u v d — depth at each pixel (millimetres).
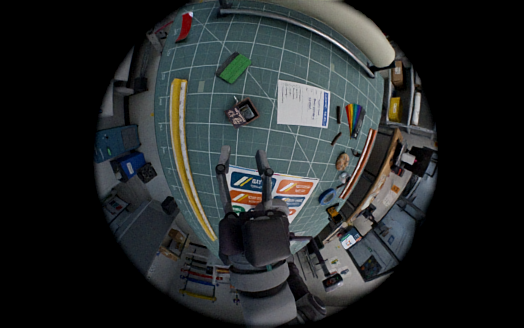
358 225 1246
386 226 2846
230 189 371
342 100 287
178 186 337
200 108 246
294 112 291
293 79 248
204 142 289
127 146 613
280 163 355
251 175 358
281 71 235
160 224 984
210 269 1073
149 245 542
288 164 361
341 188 488
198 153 299
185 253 1833
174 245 1590
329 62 223
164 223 1052
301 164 369
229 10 89
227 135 293
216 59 191
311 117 303
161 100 199
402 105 548
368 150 380
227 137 295
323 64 227
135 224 628
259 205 401
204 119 262
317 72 241
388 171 839
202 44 155
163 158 279
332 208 523
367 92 275
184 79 195
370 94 280
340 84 260
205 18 101
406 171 584
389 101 667
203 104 243
